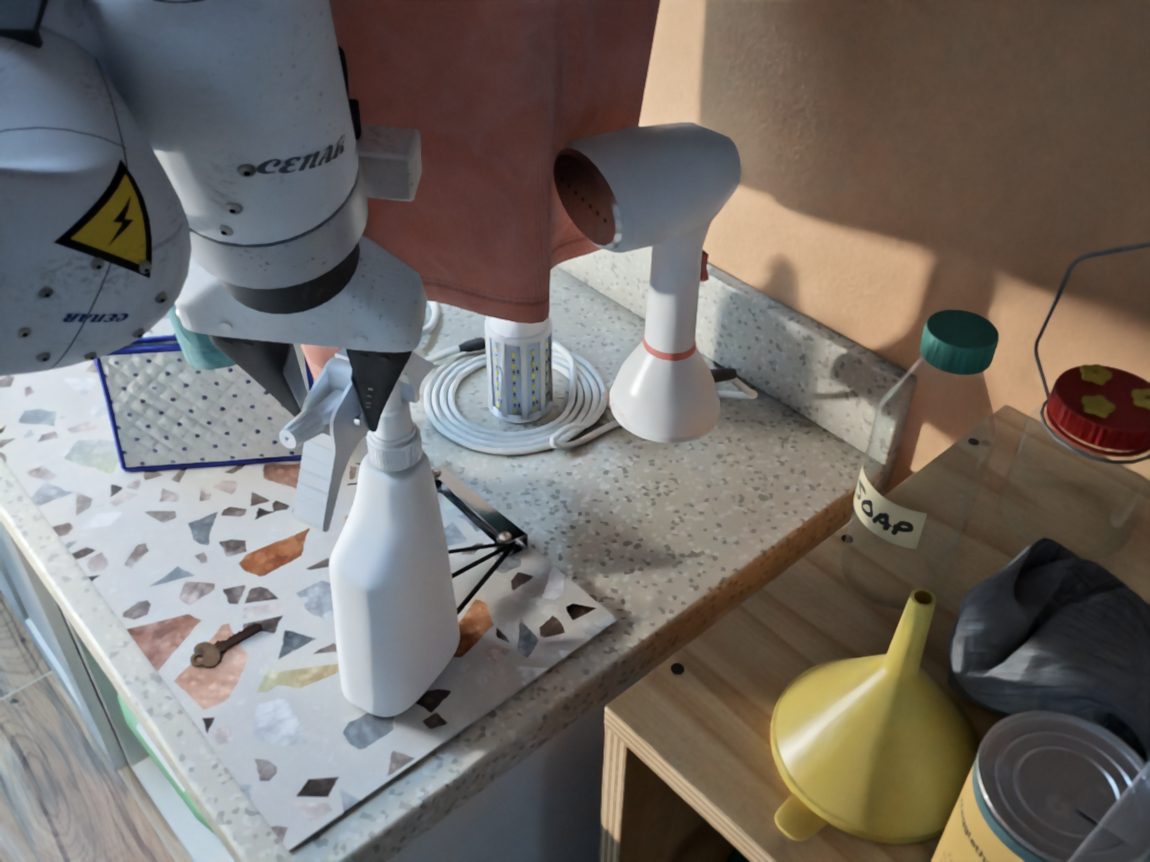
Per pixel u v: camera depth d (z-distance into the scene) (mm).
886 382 902
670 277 791
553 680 766
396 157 491
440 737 725
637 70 800
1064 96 706
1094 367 693
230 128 347
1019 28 710
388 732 727
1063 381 688
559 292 1152
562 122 775
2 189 264
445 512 889
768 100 894
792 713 598
